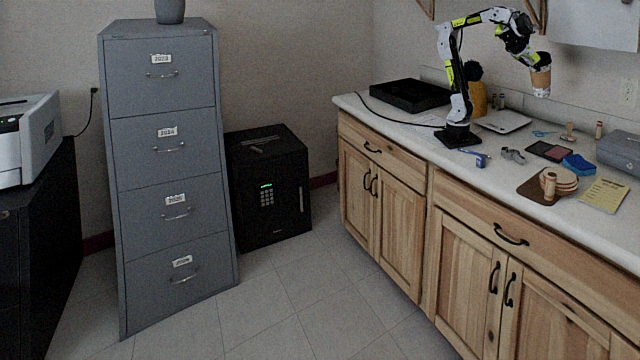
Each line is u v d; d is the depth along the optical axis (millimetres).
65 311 1310
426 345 1215
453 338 1102
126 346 1185
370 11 2626
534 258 852
